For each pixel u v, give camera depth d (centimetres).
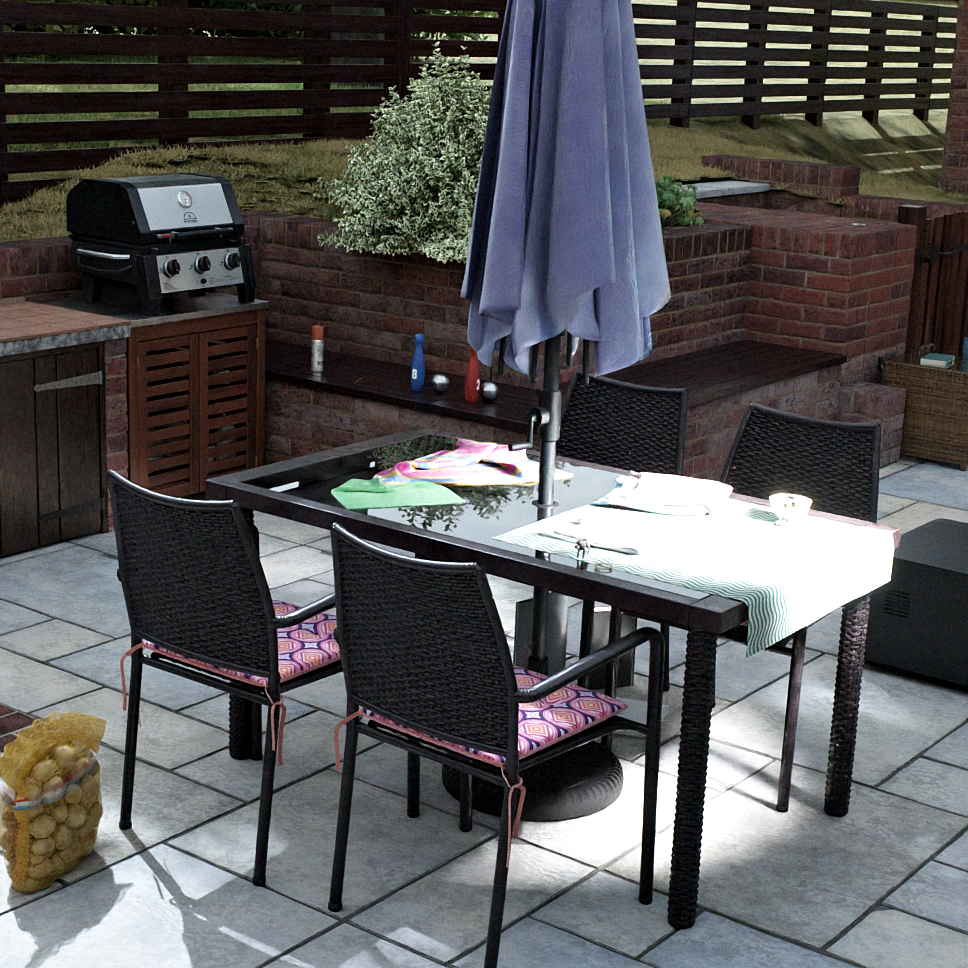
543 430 425.3
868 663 545.5
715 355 777.2
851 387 797.2
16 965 356.7
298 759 460.4
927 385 795.7
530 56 391.9
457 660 346.3
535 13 397.7
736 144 1131.1
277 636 381.0
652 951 371.7
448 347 714.8
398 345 730.5
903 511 723.3
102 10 777.3
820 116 1337.5
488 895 392.6
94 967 357.1
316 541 651.4
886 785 458.4
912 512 722.3
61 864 390.3
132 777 415.4
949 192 1059.5
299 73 882.5
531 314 404.9
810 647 559.0
